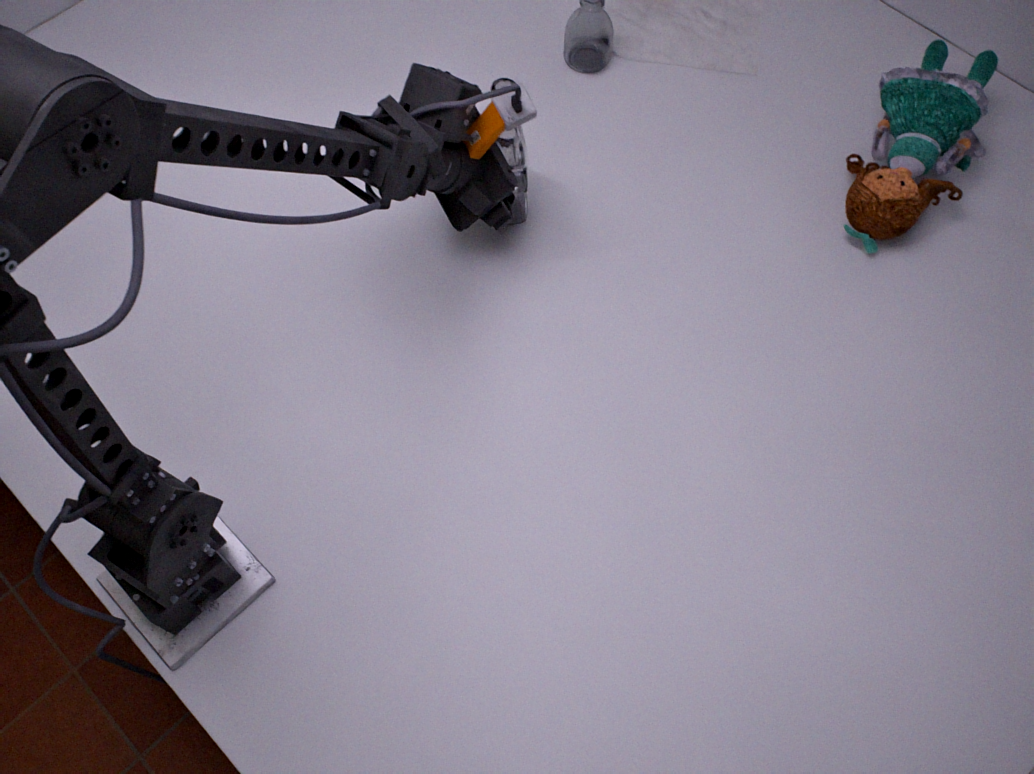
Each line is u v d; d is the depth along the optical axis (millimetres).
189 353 1030
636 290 1071
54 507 949
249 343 1036
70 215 484
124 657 1583
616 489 962
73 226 1106
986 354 1036
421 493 958
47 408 579
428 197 1128
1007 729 859
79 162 470
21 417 994
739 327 1049
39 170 452
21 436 984
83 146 480
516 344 1038
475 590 913
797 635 896
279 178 1140
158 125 513
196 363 1024
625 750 848
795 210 1123
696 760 845
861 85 1215
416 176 852
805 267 1086
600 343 1039
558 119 1185
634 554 931
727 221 1115
